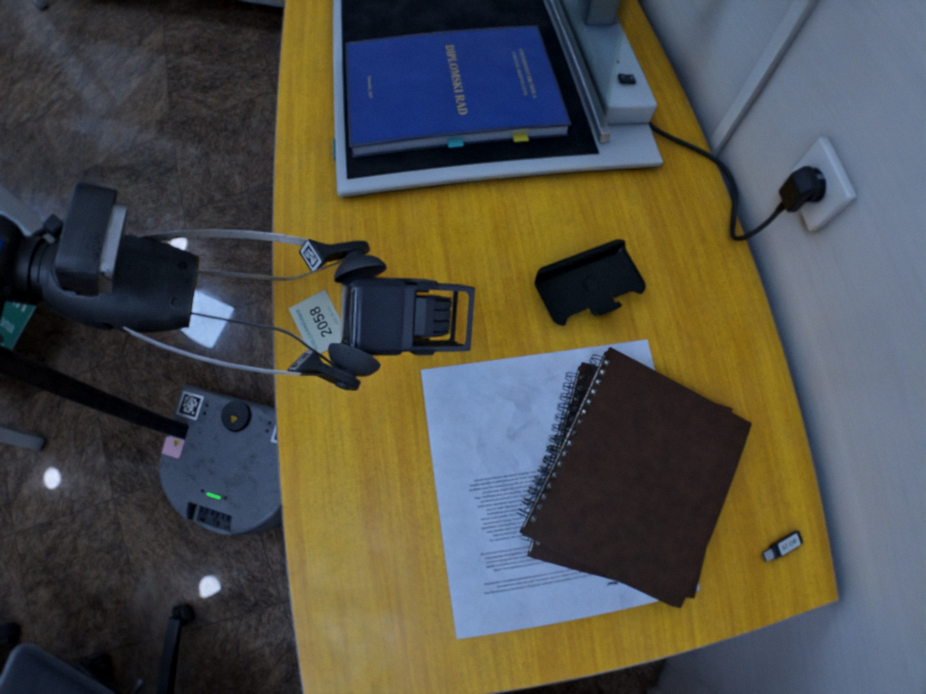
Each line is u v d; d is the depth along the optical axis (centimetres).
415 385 61.2
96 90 174.7
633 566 51.1
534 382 61.4
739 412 60.2
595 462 54.3
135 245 30.2
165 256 31.0
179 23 186.0
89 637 113.0
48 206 156.6
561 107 69.1
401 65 71.6
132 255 29.8
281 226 68.0
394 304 37.2
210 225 152.7
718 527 55.8
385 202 69.2
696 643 51.6
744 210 69.8
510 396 60.8
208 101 169.8
